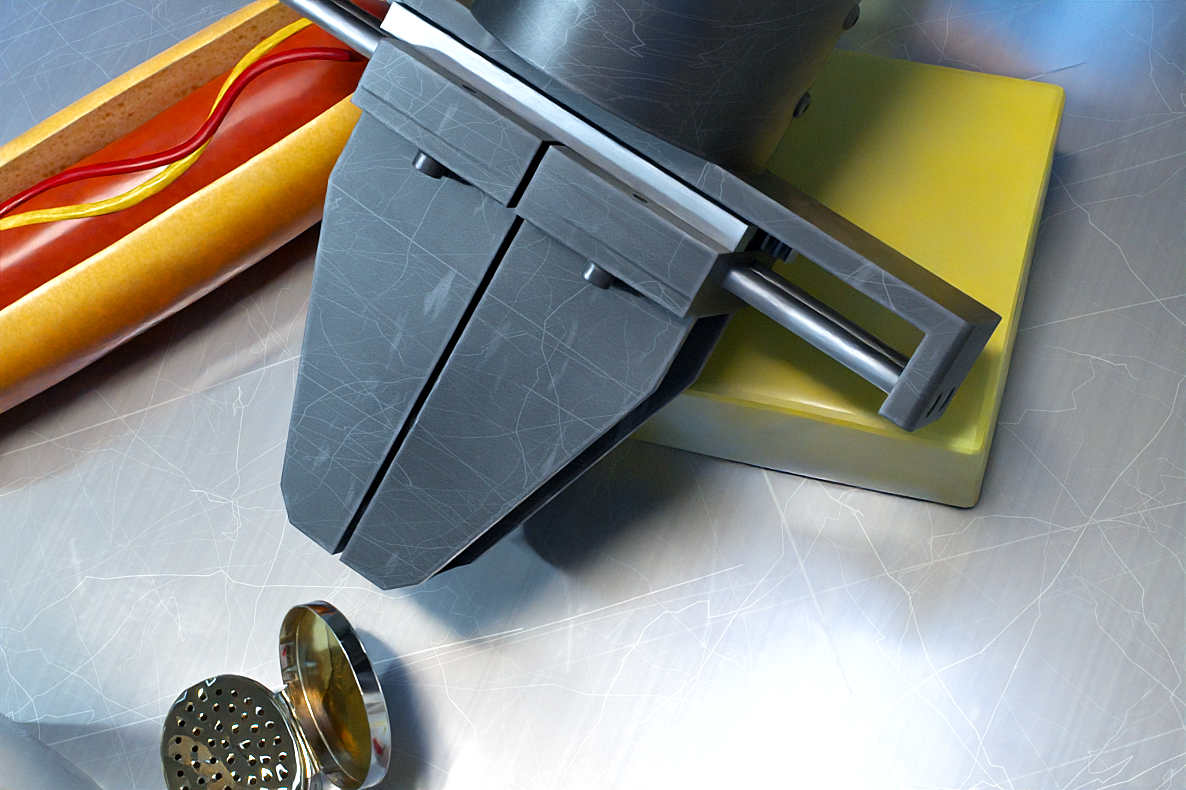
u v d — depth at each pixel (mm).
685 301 353
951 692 407
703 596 420
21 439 449
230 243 432
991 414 390
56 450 447
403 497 380
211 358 450
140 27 479
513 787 411
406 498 380
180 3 480
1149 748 399
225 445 443
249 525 436
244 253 436
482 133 362
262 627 428
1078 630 409
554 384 369
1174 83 444
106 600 434
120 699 427
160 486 441
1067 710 404
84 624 433
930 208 403
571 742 413
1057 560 414
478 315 372
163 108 446
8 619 436
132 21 480
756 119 355
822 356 395
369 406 381
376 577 383
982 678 408
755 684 413
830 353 357
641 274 355
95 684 429
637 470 430
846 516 422
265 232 435
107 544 438
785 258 372
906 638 412
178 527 438
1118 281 431
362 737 398
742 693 412
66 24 482
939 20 456
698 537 424
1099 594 410
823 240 350
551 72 347
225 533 436
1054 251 435
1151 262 432
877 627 413
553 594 423
